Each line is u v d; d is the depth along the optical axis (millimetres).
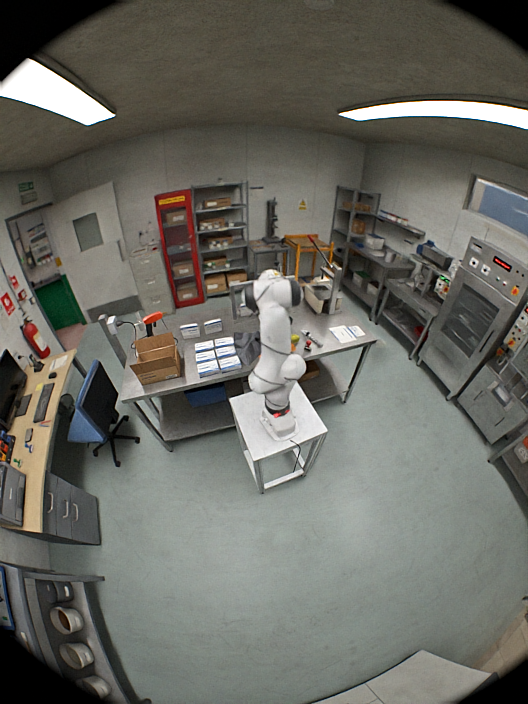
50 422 1038
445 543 1156
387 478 1657
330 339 1609
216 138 2145
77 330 2921
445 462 1710
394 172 2504
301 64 606
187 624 738
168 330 1617
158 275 2724
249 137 2272
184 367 1359
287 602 955
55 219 1758
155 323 1541
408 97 737
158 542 1184
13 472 613
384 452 1838
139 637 540
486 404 1753
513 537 973
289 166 2761
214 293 3463
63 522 773
